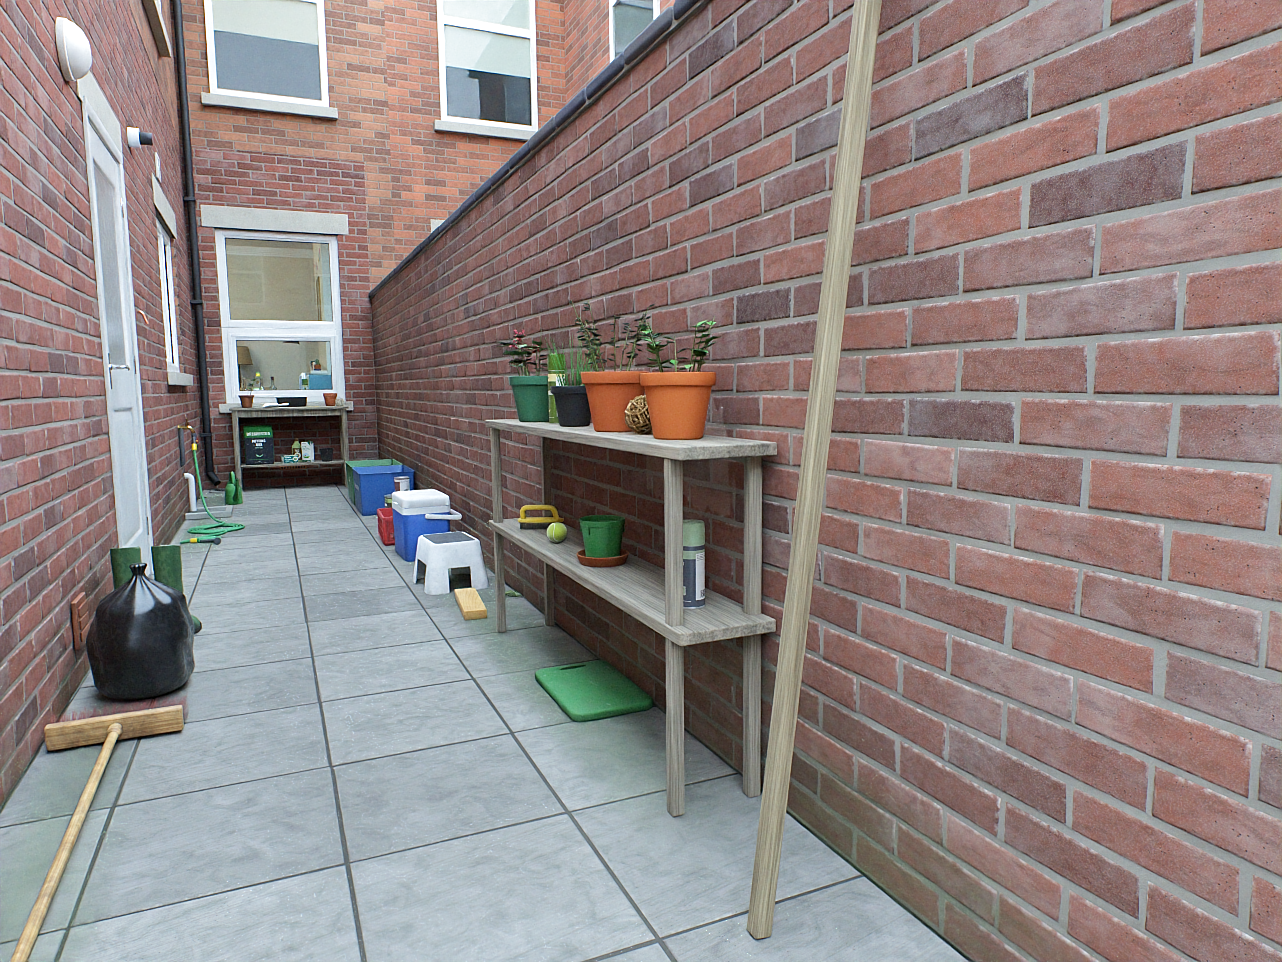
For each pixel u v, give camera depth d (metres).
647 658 2.432
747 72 1.764
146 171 4.993
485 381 4.043
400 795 1.880
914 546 1.385
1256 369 0.890
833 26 1.502
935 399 1.324
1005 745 1.235
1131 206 1.009
